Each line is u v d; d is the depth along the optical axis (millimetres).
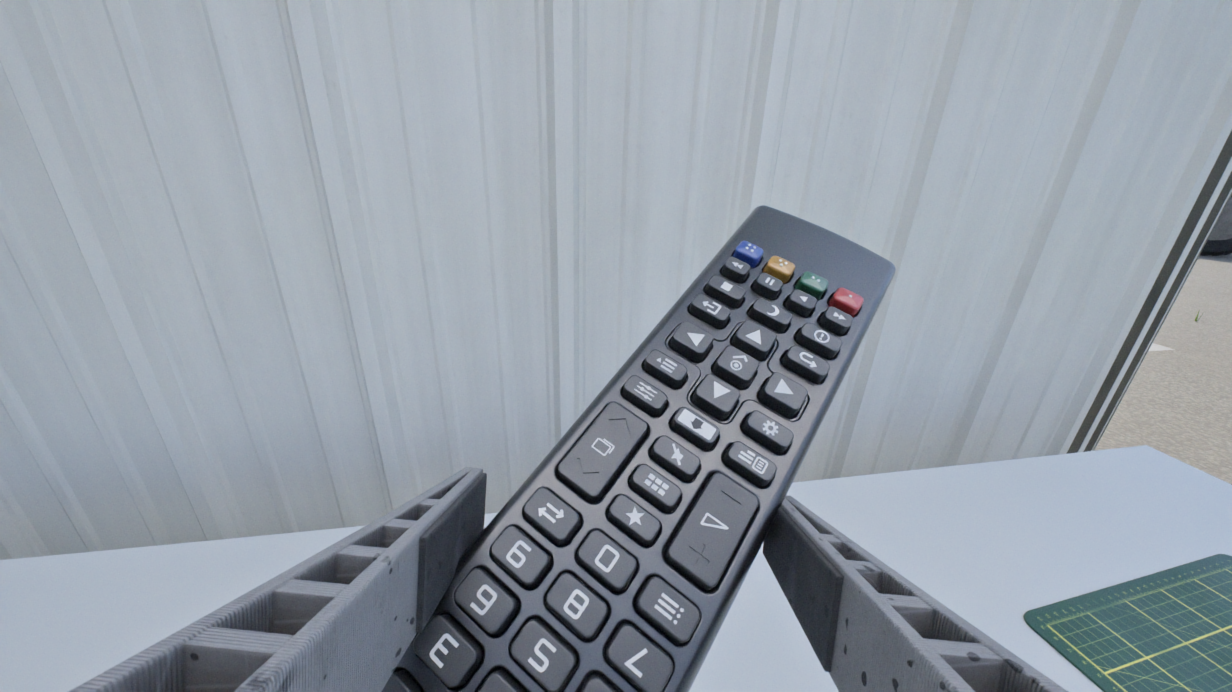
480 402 571
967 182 570
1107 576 425
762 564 429
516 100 447
